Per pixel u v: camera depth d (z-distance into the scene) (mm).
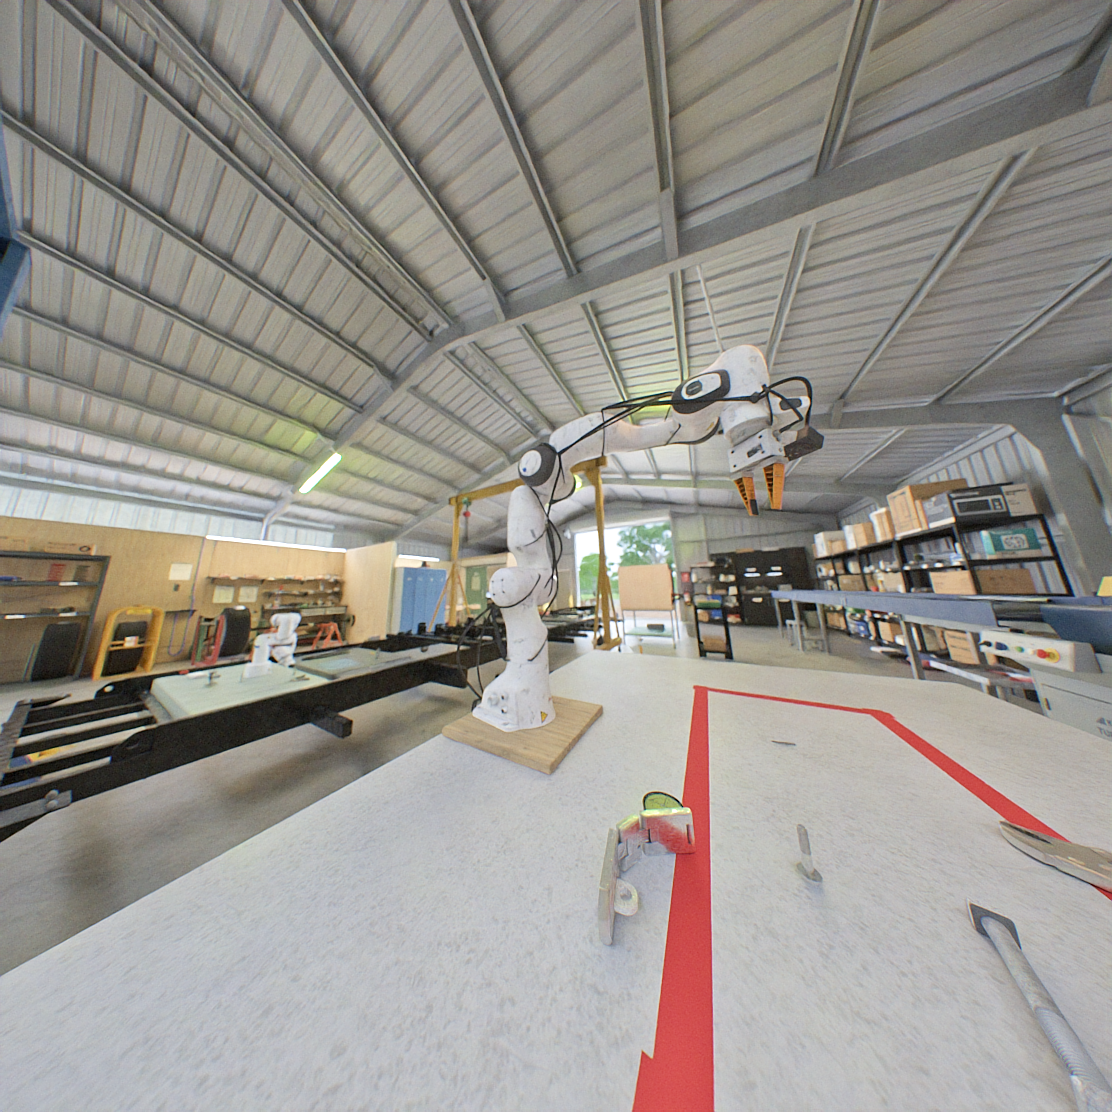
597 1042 204
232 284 2906
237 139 2178
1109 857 313
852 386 3307
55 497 4425
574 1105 179
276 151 2250
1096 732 1109
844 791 445
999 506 3050
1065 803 411
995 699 776
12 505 4149
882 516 4411
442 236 2629
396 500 7408
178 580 5211
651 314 2992
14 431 3660
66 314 2828
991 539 3073
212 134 2134
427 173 2189
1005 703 749
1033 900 288
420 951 258
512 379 4632
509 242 2586
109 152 2100
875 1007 218
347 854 357
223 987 238
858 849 347
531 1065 195
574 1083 187
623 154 1877
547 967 245
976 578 3043
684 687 928
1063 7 1196
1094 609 1170
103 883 1095
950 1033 204
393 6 1512
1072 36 1247
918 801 421
